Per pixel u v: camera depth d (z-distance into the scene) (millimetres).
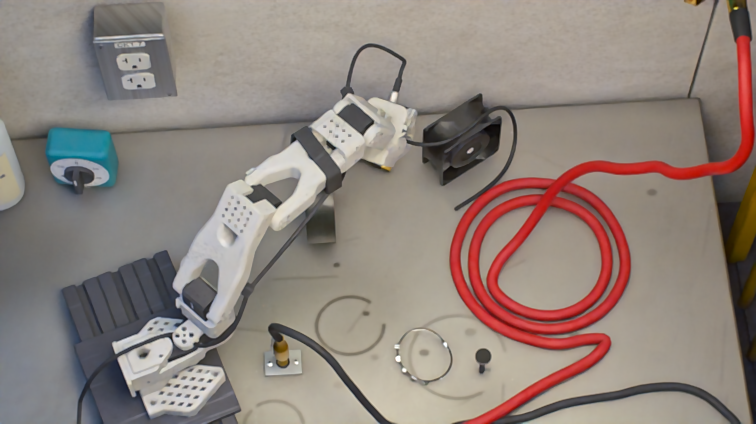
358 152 1830
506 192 2059
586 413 1947
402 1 1905
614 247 2033
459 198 2061
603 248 2020
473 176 2073
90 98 2039
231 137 2097
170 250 2035
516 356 1976
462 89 2075
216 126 2114
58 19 1893
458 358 1976
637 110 2109
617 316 1996
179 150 2090
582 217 2040
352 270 2022
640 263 2024
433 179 2072
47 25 1901
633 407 1950
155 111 2074
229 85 2034
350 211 2055
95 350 1932
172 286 1971
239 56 1981
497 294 1995
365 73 2030
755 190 2148
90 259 2031
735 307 2304
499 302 1996
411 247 2034
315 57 1993
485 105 2112
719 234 2039
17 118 2068
